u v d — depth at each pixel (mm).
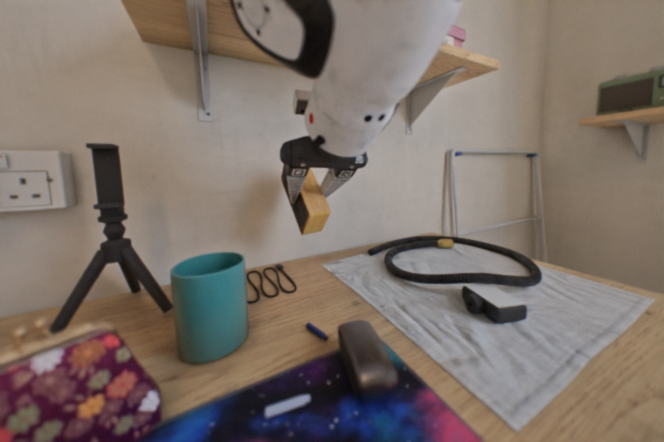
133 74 426
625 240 901
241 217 527
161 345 297
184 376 251
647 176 846
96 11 398
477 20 844
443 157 814
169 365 266
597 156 952
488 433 191
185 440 189
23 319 356
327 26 170
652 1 813
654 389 226
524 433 191
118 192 345
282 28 180
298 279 467
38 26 370
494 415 205
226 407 215
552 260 1101
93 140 408
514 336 298
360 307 369
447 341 292
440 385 234
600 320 325
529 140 1064
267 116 537
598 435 188
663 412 205
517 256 525
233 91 502
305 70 200
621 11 875
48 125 382
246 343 297
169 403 222
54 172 363
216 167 498
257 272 498
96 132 409
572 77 1002
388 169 708
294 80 560
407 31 155
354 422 200
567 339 291
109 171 339
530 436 189
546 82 1080
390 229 728
